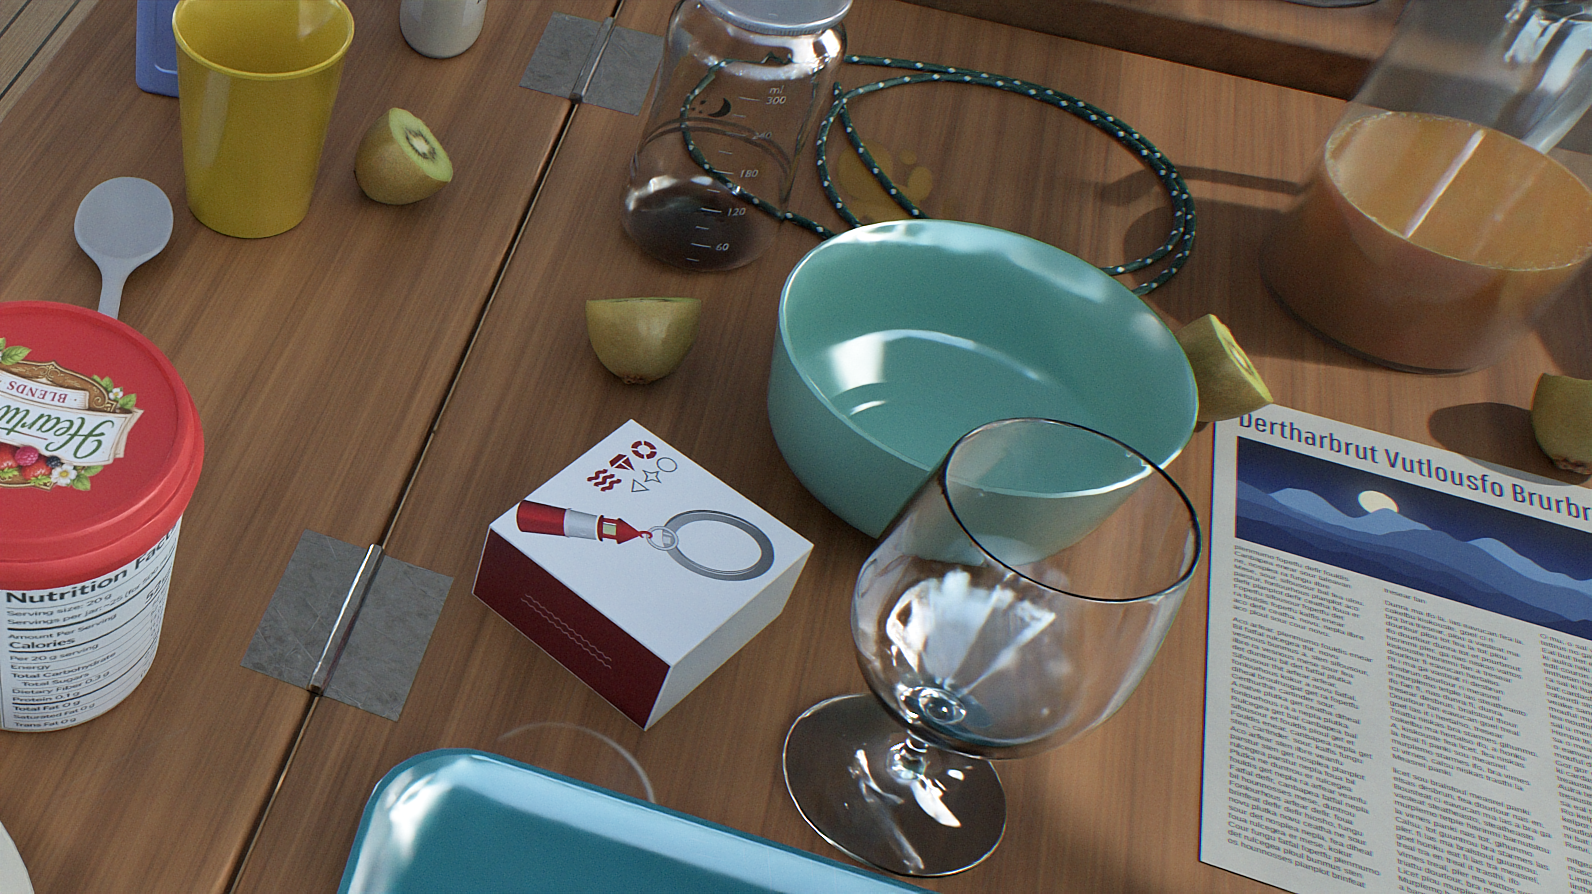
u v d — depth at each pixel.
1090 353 0.676
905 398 0.710
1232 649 0.634
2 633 0.560
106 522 0.528
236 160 0.749
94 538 0.529
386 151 0.770
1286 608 0.646
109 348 0.581
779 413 0.659
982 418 0.702
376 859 0.566
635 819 0.572
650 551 0.615
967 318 0.705
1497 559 0.661
